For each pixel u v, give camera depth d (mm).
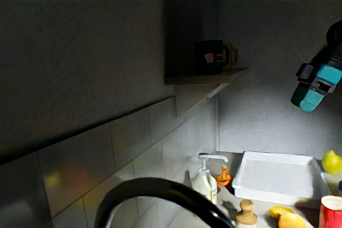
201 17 964
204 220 244
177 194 250
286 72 1183
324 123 1170
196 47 671
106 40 421
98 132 402
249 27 1200
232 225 243
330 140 1177
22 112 283
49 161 314
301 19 1104
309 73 571
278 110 1241
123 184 284
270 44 1181
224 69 815
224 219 241
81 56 368
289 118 1229
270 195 796
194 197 247
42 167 304
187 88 702
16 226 275
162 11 627
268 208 773
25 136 288
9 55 266
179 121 759
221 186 930
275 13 1140
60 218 334
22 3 278
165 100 652
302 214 732
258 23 1180
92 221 396
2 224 260
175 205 755
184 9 779
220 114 1372
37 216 300
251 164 1097
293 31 1128
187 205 247
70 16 344
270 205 788
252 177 976
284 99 1217
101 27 407
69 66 346
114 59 445
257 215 742
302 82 616
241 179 965
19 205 277
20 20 276
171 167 711
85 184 378
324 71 535
